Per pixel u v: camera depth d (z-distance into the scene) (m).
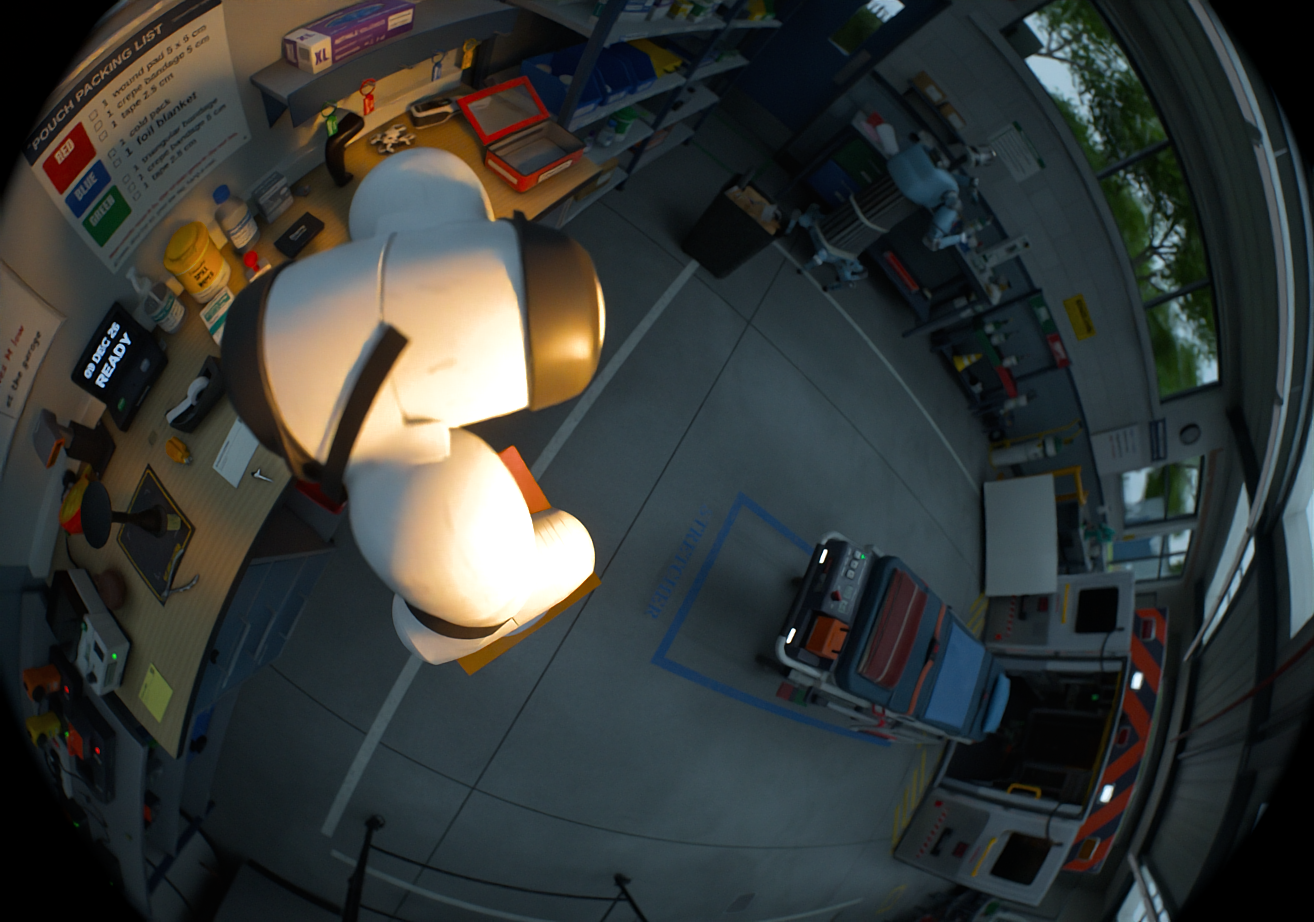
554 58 0.882
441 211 0.185
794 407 2.243
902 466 2.666
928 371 3.191
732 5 0.967
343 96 0.392
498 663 1.323
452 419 0.183
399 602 0.340
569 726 1.373
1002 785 2.368
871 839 1.951
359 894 0.441
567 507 1.577
